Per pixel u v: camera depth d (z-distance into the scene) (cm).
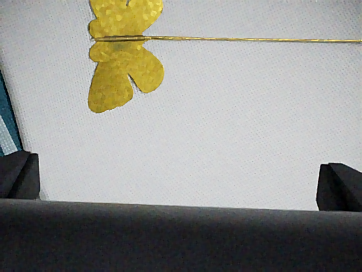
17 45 32.5
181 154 32.6
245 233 7.9
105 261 7.5
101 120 32.7
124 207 8.4
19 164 16.6
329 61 31.5
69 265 7.5
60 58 32.5
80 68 32.5
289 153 32.2
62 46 32.4
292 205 32.5
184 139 32.5
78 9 32.1
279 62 31.7
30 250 7.6
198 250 7.6
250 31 31.7
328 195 16.5
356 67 31.5
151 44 32.1
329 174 17.1
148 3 31.7
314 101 31.8
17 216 8.1
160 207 8.5
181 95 32.3
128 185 33.0
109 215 8.2
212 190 32.7
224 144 32.4
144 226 8.0
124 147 32.8
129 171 32.9
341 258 7.6
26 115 32.9
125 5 31.8
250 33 31.7
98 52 32.2
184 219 8.1
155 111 32.5
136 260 7.5
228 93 32.1
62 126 32.9
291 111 32.0
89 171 33.1
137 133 32.7
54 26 32.3
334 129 31.9
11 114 33.1
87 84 32.6
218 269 7.5
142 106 32.5
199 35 31.8
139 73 32.2
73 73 32.5
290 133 32.1
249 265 7.5
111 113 32.7
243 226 8.0
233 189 32.7
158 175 32.9
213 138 32.4
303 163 32.2
